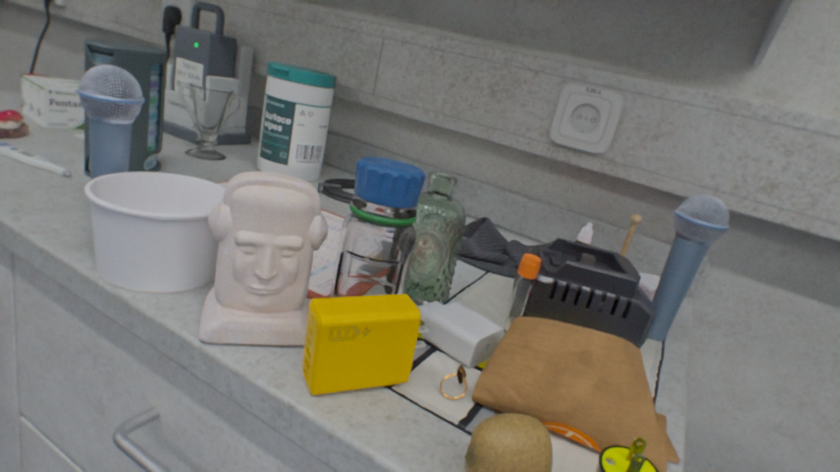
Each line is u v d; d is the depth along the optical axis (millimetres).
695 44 666
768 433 706
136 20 1099
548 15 747
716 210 481
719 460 744
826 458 678
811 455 686
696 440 754
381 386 360
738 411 720
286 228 358
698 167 635
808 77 616
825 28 600
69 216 507
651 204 726
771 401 697
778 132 589
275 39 923
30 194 536
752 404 709
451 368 400
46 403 521
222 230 351
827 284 644
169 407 413
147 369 418
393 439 312
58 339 483
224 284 364
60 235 465
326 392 333
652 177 662
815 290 651
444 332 411
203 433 396
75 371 478
